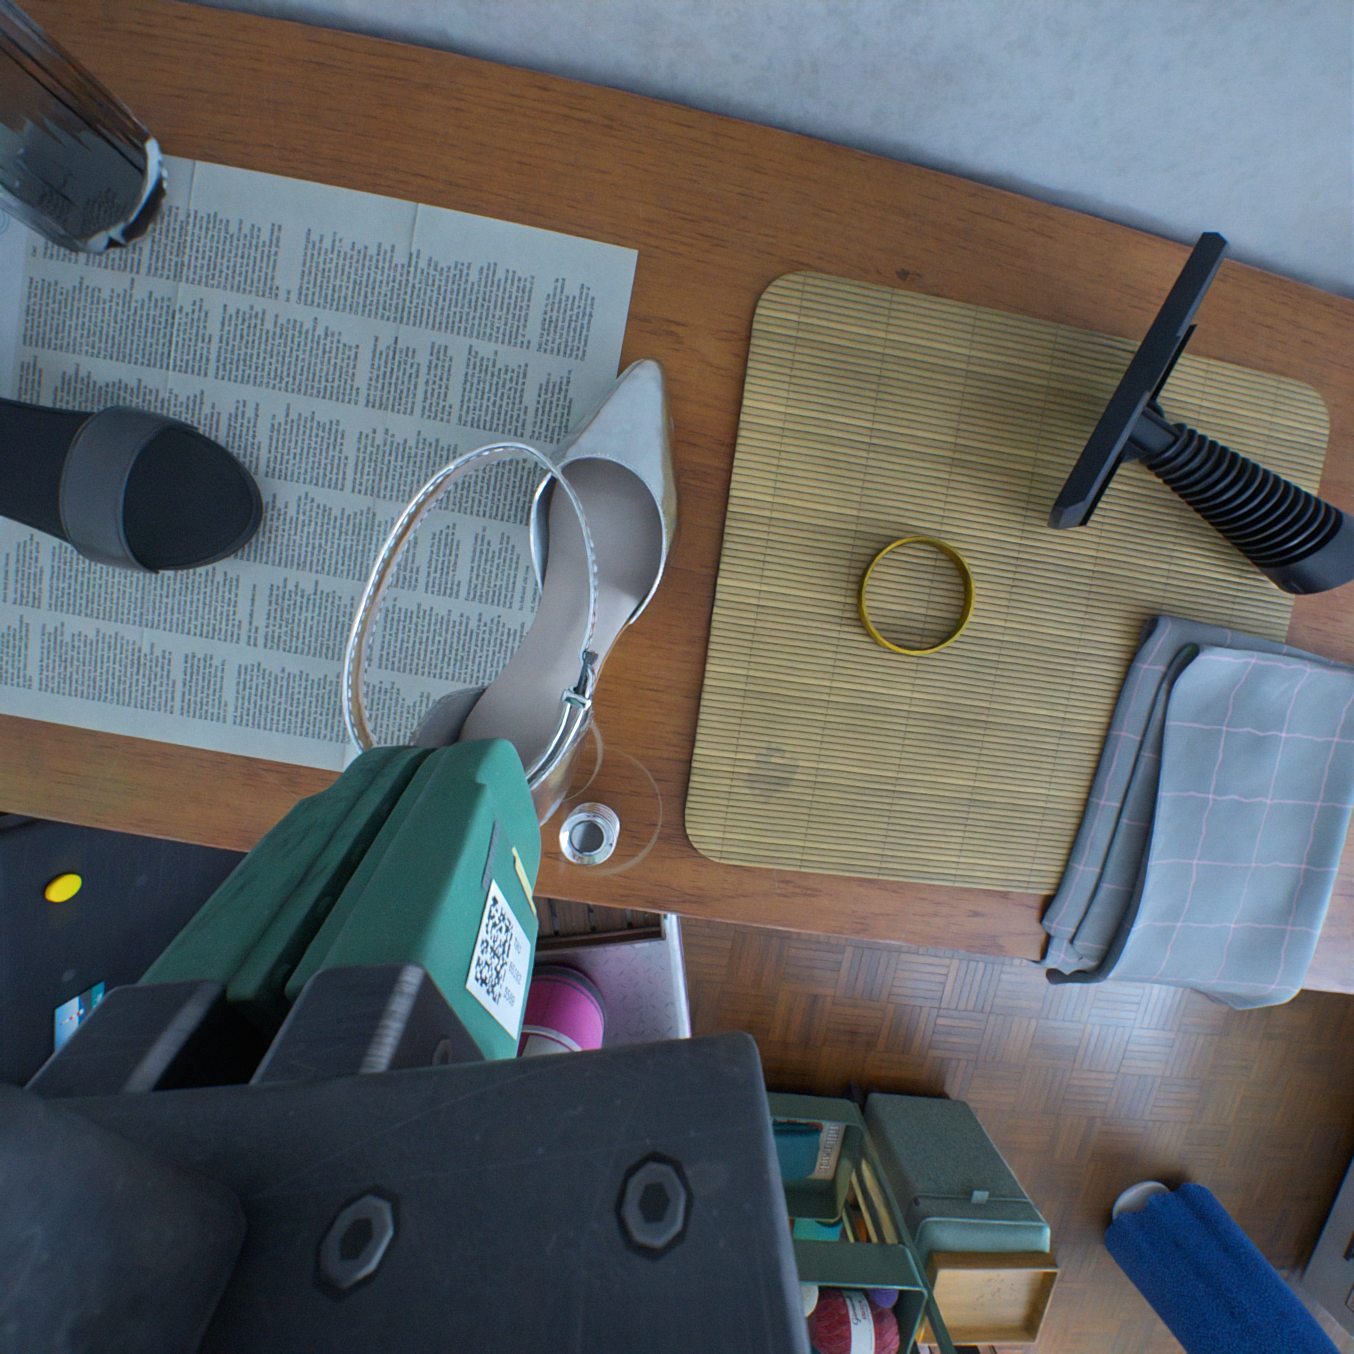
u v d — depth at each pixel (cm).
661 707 27.7
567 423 25.7
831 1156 119.4
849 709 27.9
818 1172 119.7
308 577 25.8
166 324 24.1
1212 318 27.1
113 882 55.8
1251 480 24.1
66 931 51.5
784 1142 114.2
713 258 25.4
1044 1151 133.3
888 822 28.7
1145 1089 133.2
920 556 27.2
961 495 27.0
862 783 28.4
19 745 25.9
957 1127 116.1
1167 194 25.6
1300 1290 145.7
